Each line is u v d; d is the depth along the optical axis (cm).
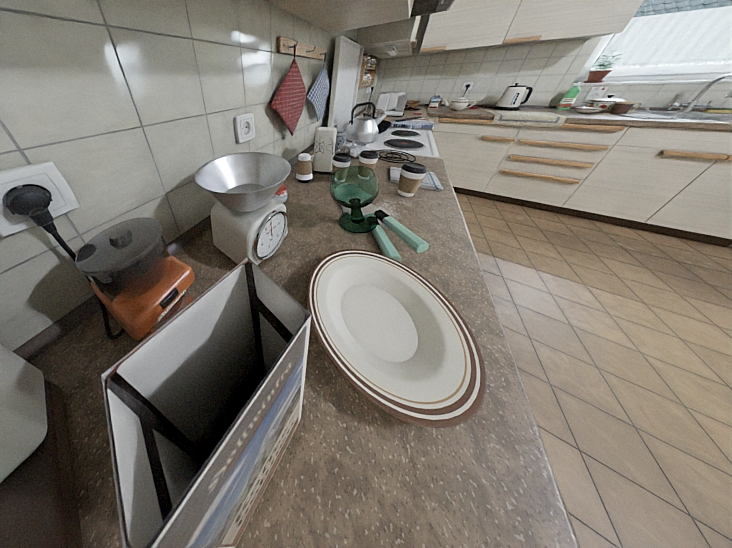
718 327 95.8
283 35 63.0
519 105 194.3
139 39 31.2
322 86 89.9
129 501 7.2
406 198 60.9
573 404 76.1
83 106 27.6
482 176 190.8
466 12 171.6
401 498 17.8
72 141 27.5
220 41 43.9
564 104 173.8
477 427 21.1
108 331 30.7
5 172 22.6
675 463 63.9
